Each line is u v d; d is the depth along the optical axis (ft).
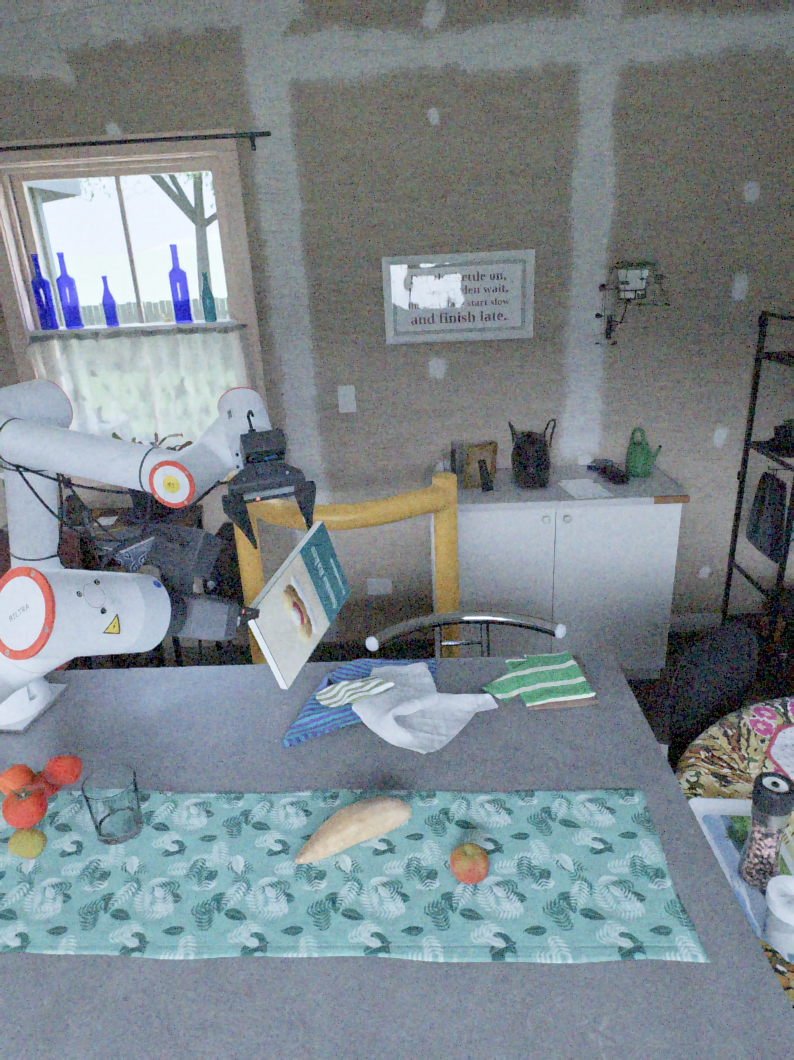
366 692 4.541
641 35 8.218
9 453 3.870
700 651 5.239
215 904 3.214
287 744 4.236
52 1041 2.679
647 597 9.222
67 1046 2.659
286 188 8.880
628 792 3.743
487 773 3.935
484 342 9.527
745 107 8.465
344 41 8.294
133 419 9.981
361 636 11.233
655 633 9.416
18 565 4.695
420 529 10.542
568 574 9.122
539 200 8.877
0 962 2.998
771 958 3.340
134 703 4.737
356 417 9.937
